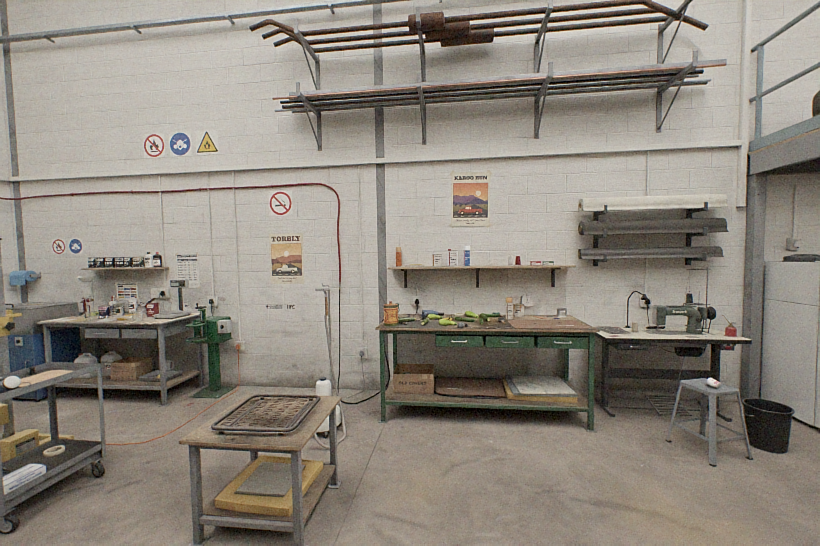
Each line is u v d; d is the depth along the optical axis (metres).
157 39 4.272
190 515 2.178
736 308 3.648
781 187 3.538
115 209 4.464
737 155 3.570
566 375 3.814
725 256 3.633
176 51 4.249
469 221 3.927
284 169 4.163
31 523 2.133
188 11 4.204
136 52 4.314
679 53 3.586
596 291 3.808
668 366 3.758
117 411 3.693
